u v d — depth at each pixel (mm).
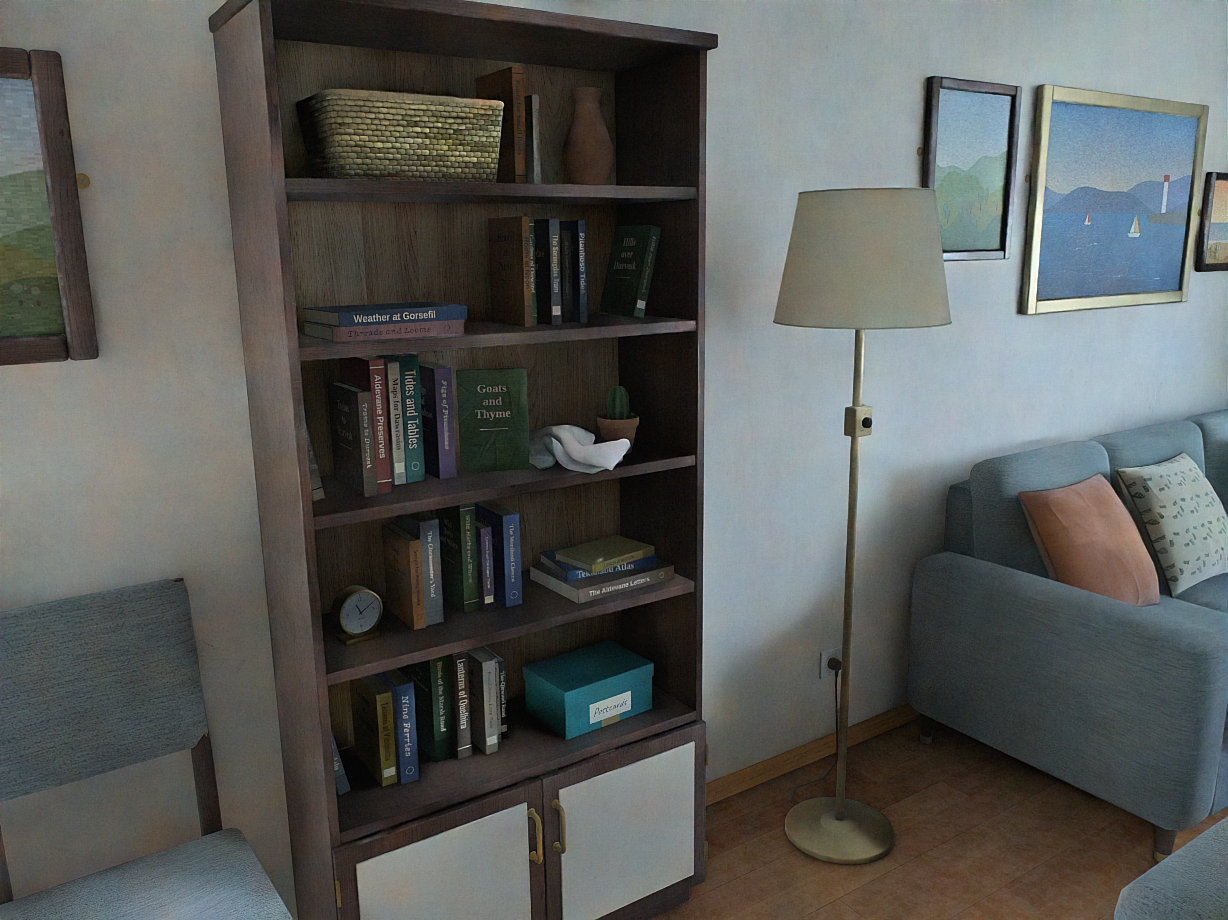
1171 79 3329
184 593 1758
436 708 1932
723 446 2491
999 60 2821
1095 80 3092
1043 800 2675
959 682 2777
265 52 1433
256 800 1963
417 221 1908
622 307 2065
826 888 2325
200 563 1821
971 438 3058
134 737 1706
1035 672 2565
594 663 2144
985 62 2789
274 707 1950
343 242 1835
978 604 2688
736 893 2312
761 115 2372
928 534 3022
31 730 1615
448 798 1835
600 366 2204
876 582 2923
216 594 1848
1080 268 3200
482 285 2008
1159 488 2986
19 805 1721
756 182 2400
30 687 1613
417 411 1813
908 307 2070
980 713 2730
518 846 1921
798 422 2624
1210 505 3060
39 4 1535
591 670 2109
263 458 1753
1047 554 2708
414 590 1836
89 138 1604
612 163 2129
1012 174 2897
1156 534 2959
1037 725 2581
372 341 1625
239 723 1916
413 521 1850
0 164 1531
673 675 2210
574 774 1973
